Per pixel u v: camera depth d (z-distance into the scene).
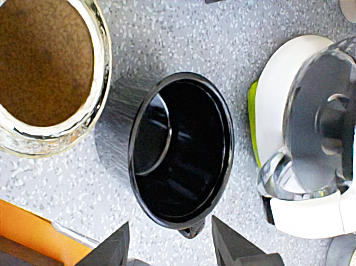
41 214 0.336
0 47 0.278
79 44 0.275
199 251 0.418
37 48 0.290
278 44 0.440
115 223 0.369
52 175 0.337
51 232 1.100
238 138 0.427
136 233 0.380
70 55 0.283
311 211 0.294
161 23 0.370
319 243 0.507
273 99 0.389
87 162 0.350
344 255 0.492
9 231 1.047
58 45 0.285
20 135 0.202
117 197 0.367
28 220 1.067
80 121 0.216
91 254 0.208
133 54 0.360
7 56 0.283
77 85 0.278
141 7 0.359
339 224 0.291
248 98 0.421
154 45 0.369
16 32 0.282
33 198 0.331
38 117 0.275
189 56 0.388
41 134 0.207
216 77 0.405
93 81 0.218
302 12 0.452
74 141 0.229
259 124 0.399
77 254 1.142
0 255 0.948
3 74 0.280
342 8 0.476
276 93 0.388
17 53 0.287
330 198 0.294
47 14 0.276
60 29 0.280
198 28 0.389
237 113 0.423
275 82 0.391
